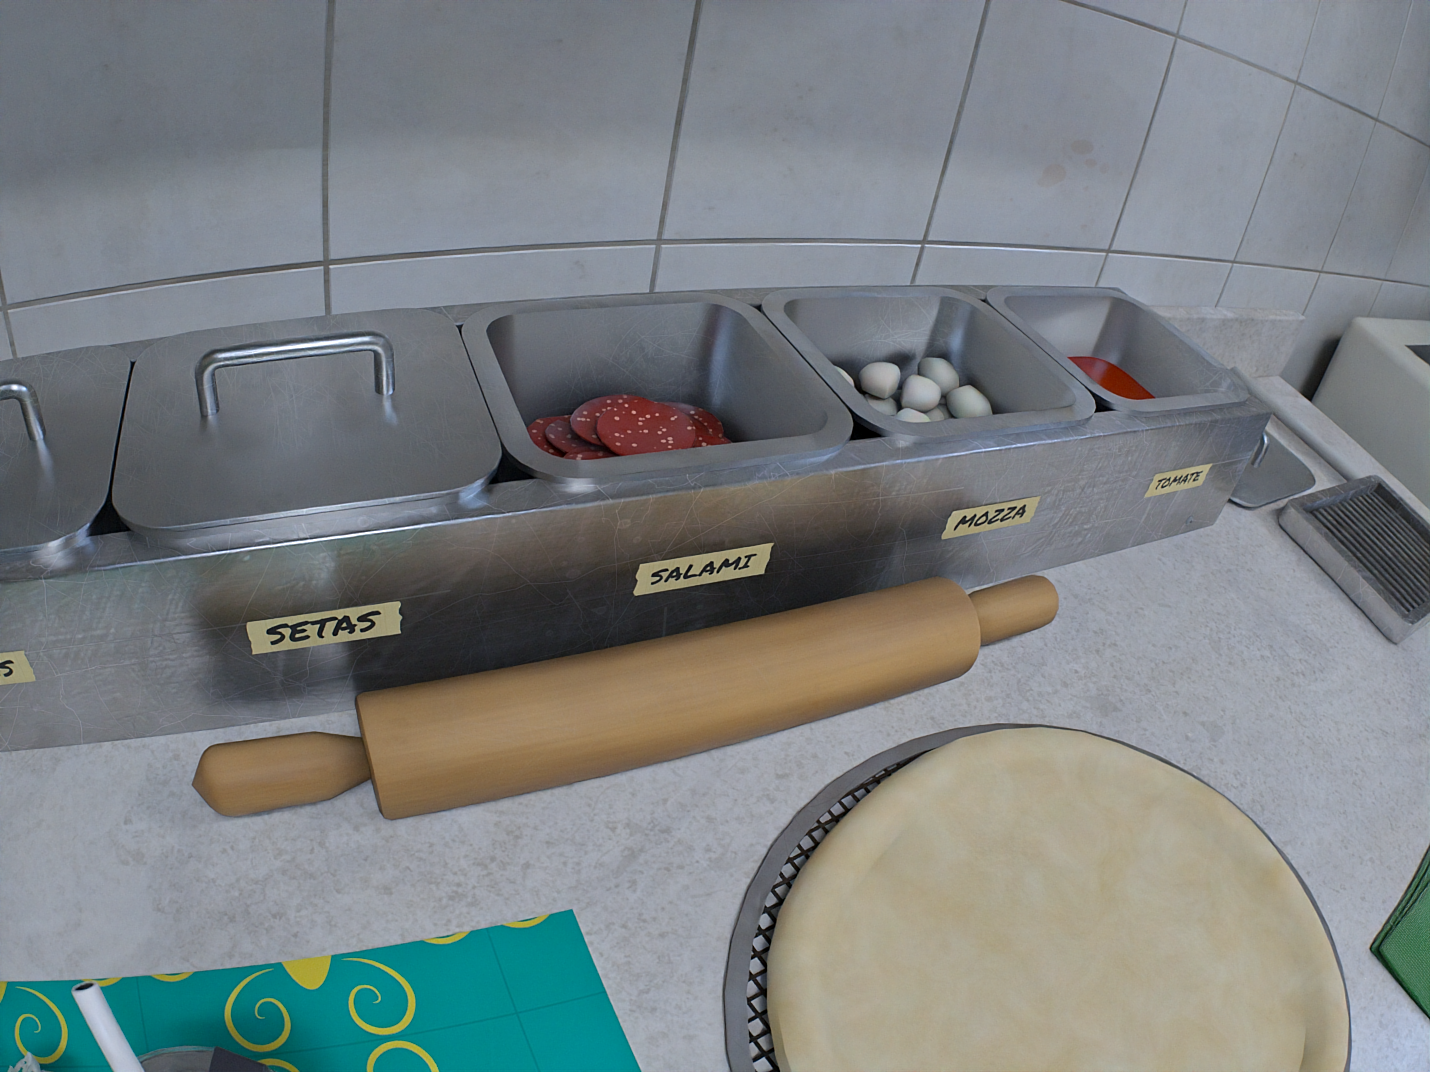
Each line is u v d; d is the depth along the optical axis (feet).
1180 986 1.133
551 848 1.246
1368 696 1.744
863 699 1.458
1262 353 2.951
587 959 1.112
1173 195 2.377
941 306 2.057
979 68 1.886
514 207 1.698
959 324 2.069
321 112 1.425
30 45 1.088
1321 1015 1.052
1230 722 1.634
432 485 1.233
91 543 1.047
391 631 1.292
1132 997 1.118
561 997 1.060
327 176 1.506
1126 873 1.302
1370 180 2.751
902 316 2.029
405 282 1.700
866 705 1.494
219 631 1.163
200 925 1.013
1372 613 1.961
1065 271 2.393
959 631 1.511
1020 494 1.706
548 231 1.760
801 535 1.519
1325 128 2.468
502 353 1.681
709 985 1.113
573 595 1.396
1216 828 1.367
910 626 1.479
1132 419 1.777
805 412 1.617
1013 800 1.401
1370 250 3.031
